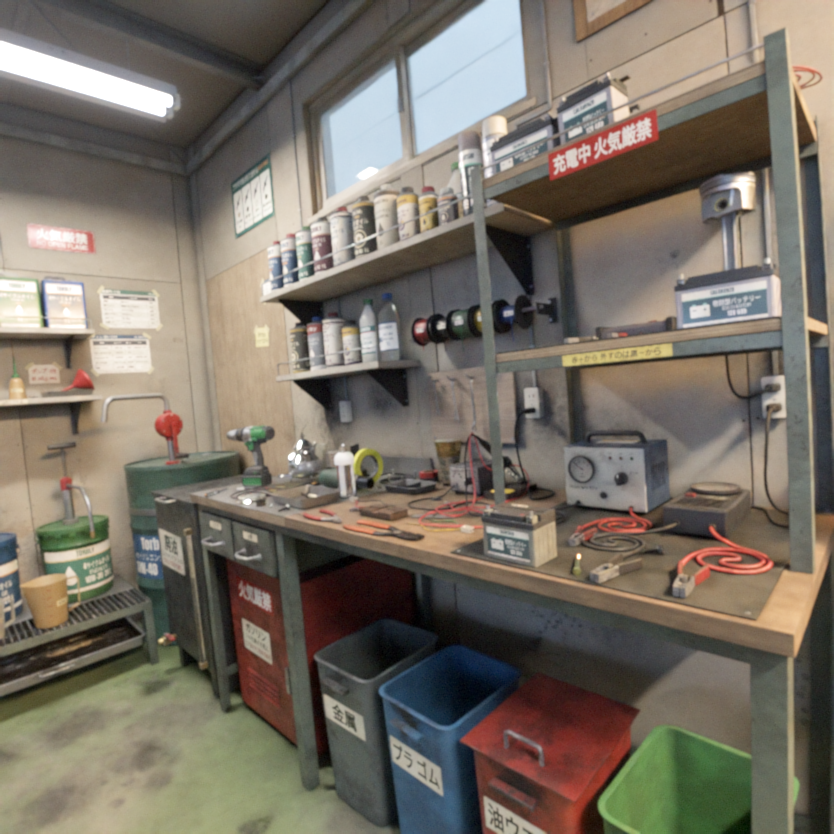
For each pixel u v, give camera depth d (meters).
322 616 1.574
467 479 1.402
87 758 1.647
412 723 1.136
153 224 2.856
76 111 2.503
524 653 1.565
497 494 1.096
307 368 2.101
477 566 0.881
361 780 1.326
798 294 0.688
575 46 1.267
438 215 1.396
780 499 1.049
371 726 1.278
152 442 2.835
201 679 2.105
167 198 2.913
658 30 1.125
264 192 2.399
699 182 1.064
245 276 2.610
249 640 1.778
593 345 0.913
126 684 2.101
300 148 2.160
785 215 0.690
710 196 0.950
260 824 1.341
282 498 1.488
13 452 2.379
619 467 1.089
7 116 2.377
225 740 1.702
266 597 1.649
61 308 2.404
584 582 0.750
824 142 0.939
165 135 2.817
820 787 1.026
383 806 1.302
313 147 2.141
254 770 1.549
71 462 2.551
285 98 2.207
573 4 1.258
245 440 1.882
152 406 2.839
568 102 0.941
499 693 1.170
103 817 1.392
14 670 2.064
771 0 0.971
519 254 1.392
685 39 1.089
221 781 1.511
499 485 1.090
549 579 0.780
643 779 0.941
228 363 2.844
